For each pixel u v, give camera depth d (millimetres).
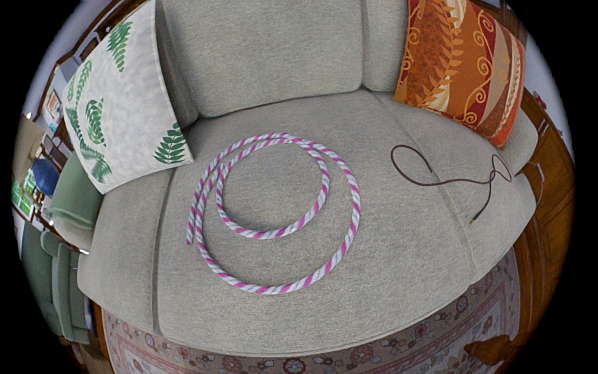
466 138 316
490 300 332
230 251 249
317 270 218
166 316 199
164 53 283
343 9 263
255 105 470
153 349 413
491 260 169
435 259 205
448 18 140
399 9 233
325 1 240
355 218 242
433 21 175
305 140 344
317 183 298
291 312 202
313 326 191
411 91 344
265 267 232
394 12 246
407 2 192
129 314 190
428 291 185
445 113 338
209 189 315
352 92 486
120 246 269
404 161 315
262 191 303
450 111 312
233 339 186
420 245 219
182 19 226
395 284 201
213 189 321
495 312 268
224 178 322
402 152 331
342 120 388
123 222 307
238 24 262
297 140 337
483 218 212
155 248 290
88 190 314
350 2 248
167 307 209
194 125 506
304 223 252
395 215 247
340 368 397
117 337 382
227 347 180
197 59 321
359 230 244
